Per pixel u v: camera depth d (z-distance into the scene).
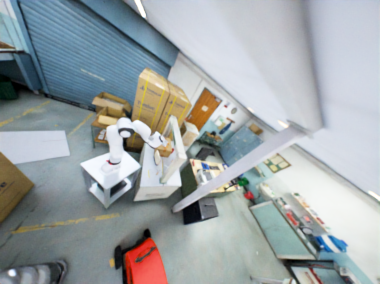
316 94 0.374
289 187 2.771
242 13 0.196
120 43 1.805
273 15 0.187
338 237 2.019
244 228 2.457
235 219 2.503
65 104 2.192
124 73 2.124
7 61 1.679
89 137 1.967
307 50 0.248
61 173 1.399
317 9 0.182
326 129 0.605
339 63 0.236
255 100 1.277
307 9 0.191
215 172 2.224
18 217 1.008
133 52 1.928
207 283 1.415
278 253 2.332
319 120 0.529
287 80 0.299
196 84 2.669
